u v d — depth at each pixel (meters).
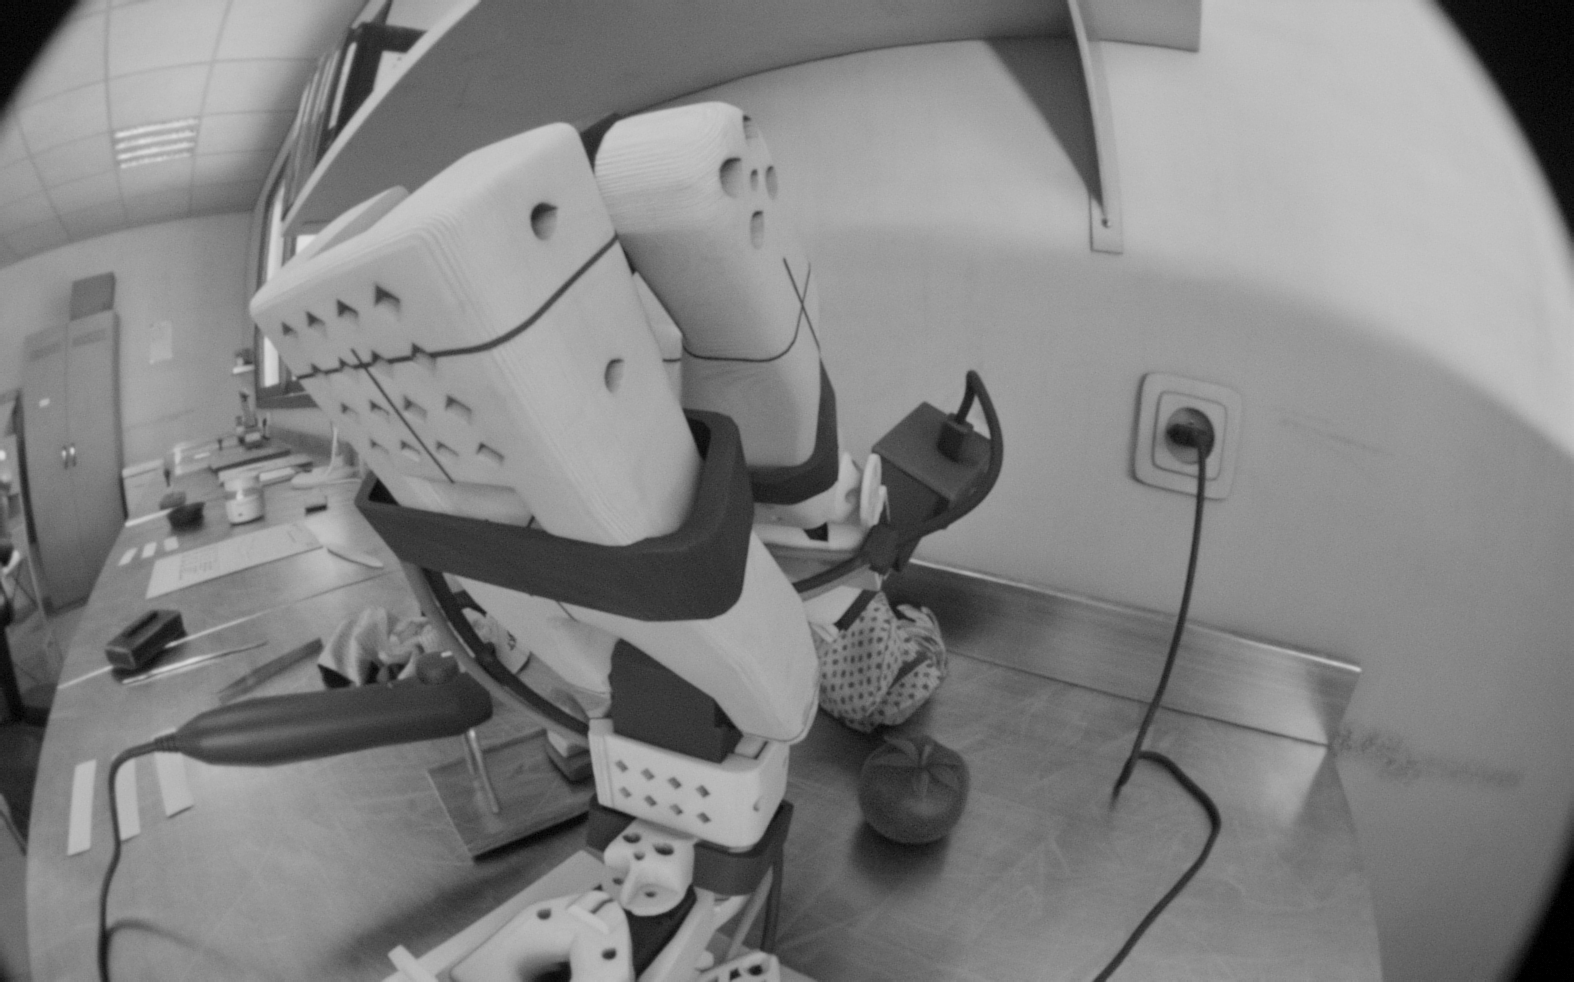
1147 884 0.207
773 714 0.120
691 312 0.080
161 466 1.562
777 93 0.435
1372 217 0.175
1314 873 0.168
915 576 0.462
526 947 0.111
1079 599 0.386
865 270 0.444
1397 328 0.191
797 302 0.089
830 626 0.258
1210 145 0.248
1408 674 0.224
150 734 0.230
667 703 0.143
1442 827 0.175
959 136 0.363
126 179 1.163
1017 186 0.352
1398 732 0.230
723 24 0.339
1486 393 0.134
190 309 2.518
